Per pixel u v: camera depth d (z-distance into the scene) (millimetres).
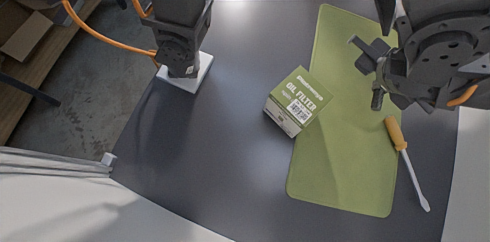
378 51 293
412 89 191
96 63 1235
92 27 1302
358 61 305
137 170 352
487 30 108
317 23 441
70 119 1140
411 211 351
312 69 411
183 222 312
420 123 398
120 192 302
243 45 420
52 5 1129
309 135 378
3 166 154
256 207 346
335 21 446
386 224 345
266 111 379
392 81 199
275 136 377
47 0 1129
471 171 336
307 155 369
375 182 361
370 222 345
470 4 104
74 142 1108
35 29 973
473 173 331
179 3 196
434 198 359
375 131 386
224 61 409
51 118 1135
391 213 350
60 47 1072
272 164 365
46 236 115
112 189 295
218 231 334
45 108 1148
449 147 388
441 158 381
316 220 344
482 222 290
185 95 388
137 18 1328
